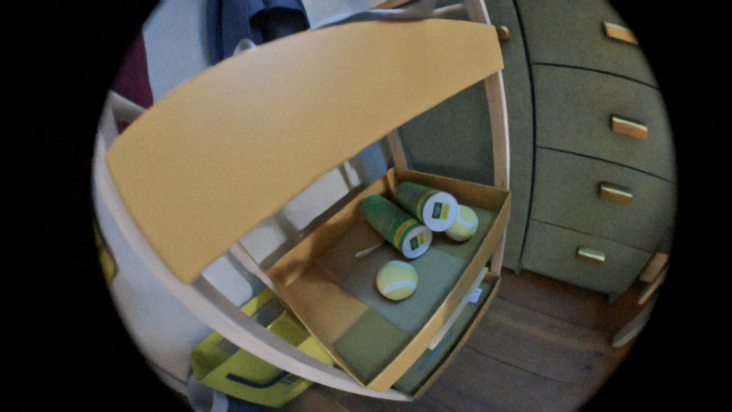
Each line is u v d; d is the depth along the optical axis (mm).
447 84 164
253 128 77
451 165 591
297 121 90
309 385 514
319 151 101
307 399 470
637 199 234
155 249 50
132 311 203
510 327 534
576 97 273
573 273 462
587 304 443
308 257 468
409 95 135
